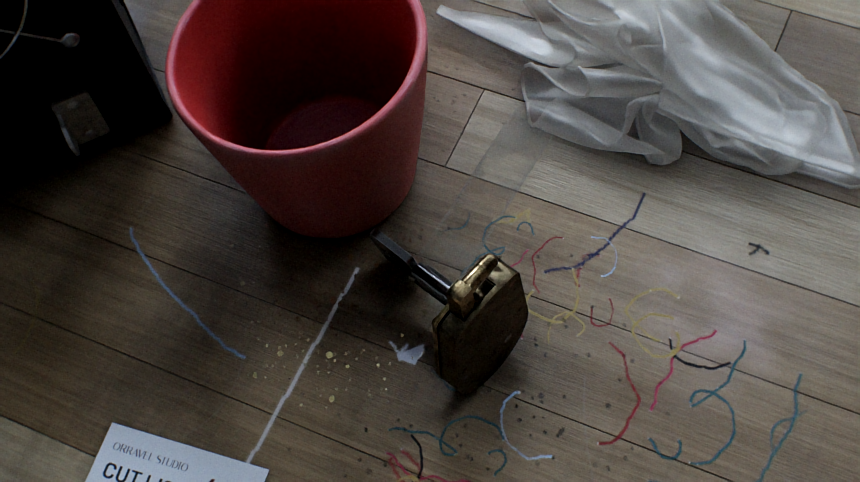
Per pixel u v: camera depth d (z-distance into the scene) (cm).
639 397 54.9
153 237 61.2
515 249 58.8
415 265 56.2
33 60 56.8
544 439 54.6
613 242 58.4
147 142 63.7
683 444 53.8
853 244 57.1
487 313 51.0
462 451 54.7
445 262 58.9
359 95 62.2
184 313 59.2
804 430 53.5
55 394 58.0
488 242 59.1
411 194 60.7
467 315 50.1
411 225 59.9
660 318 56.5
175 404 57.2
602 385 55.4
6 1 54.1
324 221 57.3
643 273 57.5
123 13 62.6
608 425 54.5
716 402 54.5
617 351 56.0
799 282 56.5
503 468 54.2
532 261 58.4
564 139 61.1
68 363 58.7
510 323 53.9
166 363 58.1
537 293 57.7
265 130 61.7
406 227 59.8
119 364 58.4
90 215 62.1
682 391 54.9
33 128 60.4
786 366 54.9
